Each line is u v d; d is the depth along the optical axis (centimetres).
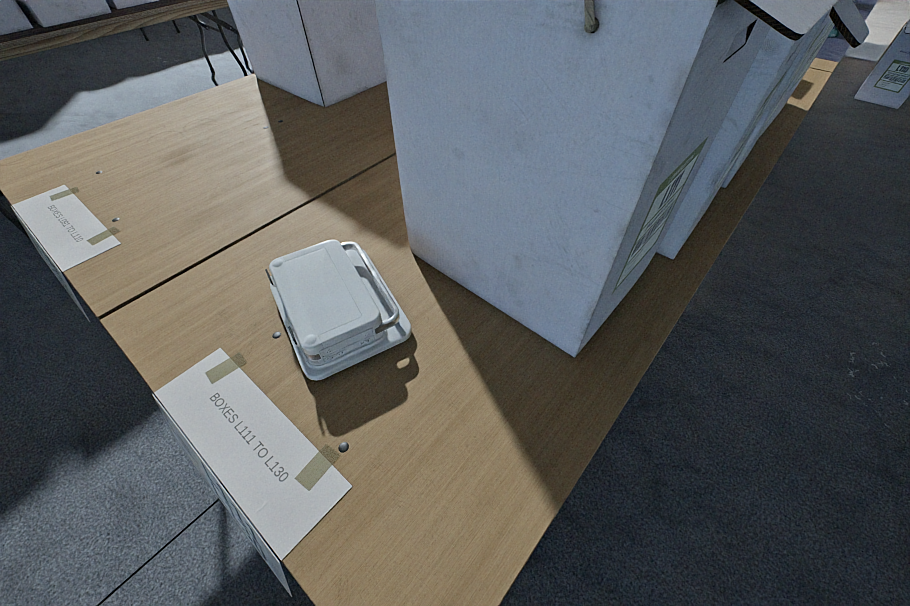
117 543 105.3
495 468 47.0
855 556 102.1
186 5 179.5
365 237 73.9
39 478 116.0
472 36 37.8
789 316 152.3
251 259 70.3
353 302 55.1
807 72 121.9
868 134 241.6
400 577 40.2
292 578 100.0
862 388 132.6
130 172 88.7
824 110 262.4
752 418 126.2
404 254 70.9
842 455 118.6
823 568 100.5
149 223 77.0
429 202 58.3
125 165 90.6
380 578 40.2
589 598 97.0
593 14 29.4
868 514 108.4
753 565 101.1
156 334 59.9
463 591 39.4
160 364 56.6
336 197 82.1
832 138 238.8
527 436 49.4
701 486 113.3
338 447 48.7
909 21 247.4
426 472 46.8
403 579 40.1
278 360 56.8
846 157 225.0
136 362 56.8
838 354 141.2
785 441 121.4
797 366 138.2
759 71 47.5
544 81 35.6
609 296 52.2
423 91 46.2
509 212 48.2
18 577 100.6
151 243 73.3
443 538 42.4
